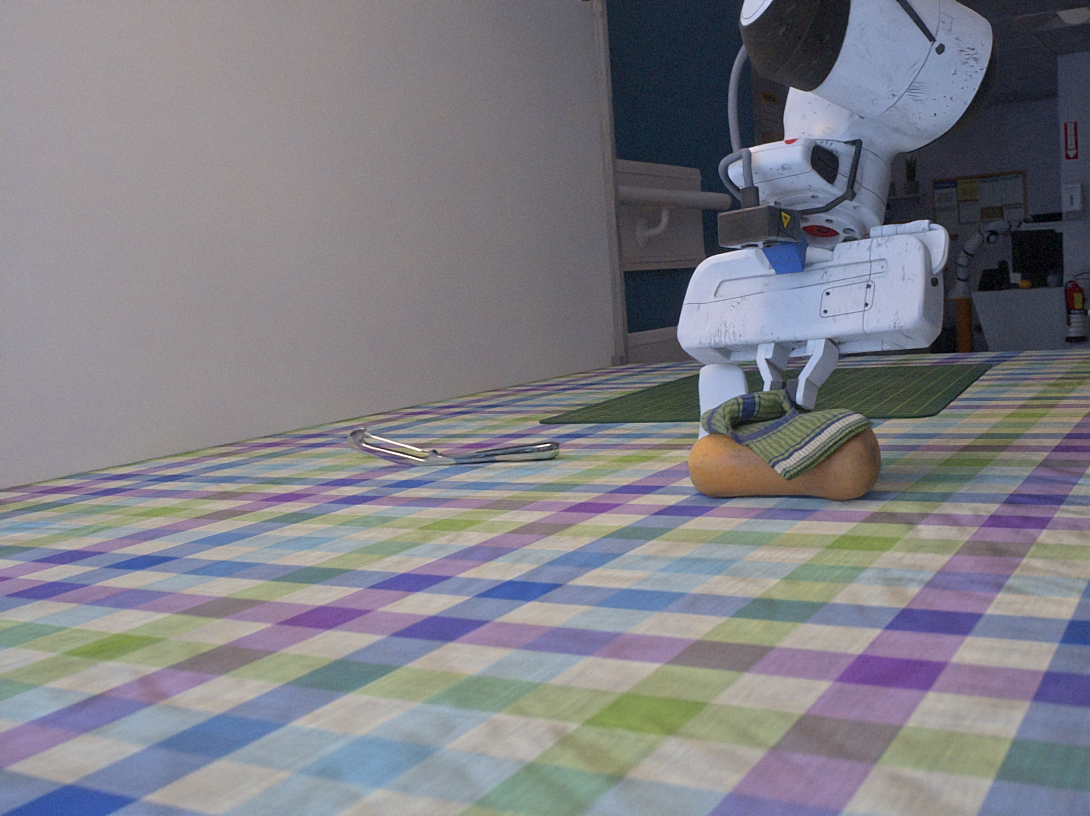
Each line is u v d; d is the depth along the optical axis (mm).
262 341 1488
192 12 1397
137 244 1323
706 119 3185
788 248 855
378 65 1694
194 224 1395
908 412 1255
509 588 648
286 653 556
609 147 2263
